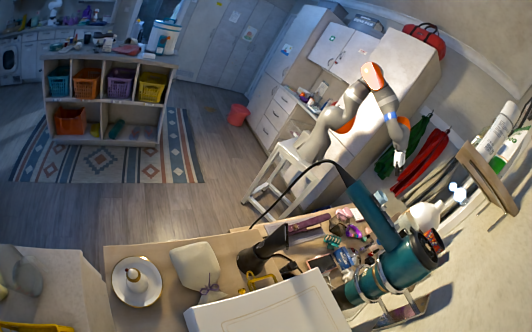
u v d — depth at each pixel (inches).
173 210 53.40
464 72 38.61
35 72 37.52
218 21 100.93
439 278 10.29
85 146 47.69
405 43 41.89
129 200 46.97
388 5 52.08
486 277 4.83
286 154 52.93
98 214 38.01
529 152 7.00
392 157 61.75
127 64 45.31
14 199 18.57
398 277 9.23
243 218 65.09
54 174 33.85
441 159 50.95
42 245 20.89
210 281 11.27
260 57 137.58
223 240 15.21
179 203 56.33
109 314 12.10
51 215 27.28
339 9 67.68
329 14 67.20
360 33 59.40
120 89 43.05
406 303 10.95
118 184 47.98
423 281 12.39
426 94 51.56
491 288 3.73
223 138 94.77
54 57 20.93
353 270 29.93
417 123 55.25
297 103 82.45
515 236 4.35
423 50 37.65
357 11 71.50
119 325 6.35
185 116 92.37
